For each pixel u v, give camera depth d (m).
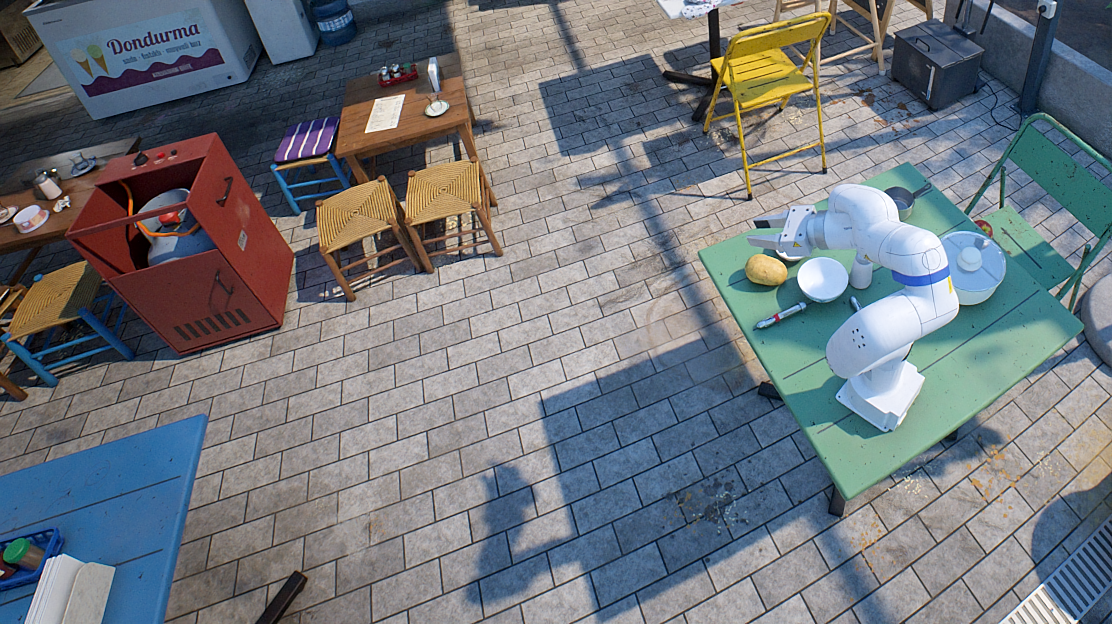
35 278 1.549
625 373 1.799
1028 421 1.592
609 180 2.645
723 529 1.362
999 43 3.217
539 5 4.167
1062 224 2.318
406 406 1.621
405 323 1.901
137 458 0.838
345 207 2.035
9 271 1.840
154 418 1.446
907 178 1.660
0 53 3.211
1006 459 1.494
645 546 1.317
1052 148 1.678
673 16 2.544
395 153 2.741
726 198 2.554
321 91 3.189
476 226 2.356
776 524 1.374
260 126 2.866
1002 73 3.242
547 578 1.228
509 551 1.279
